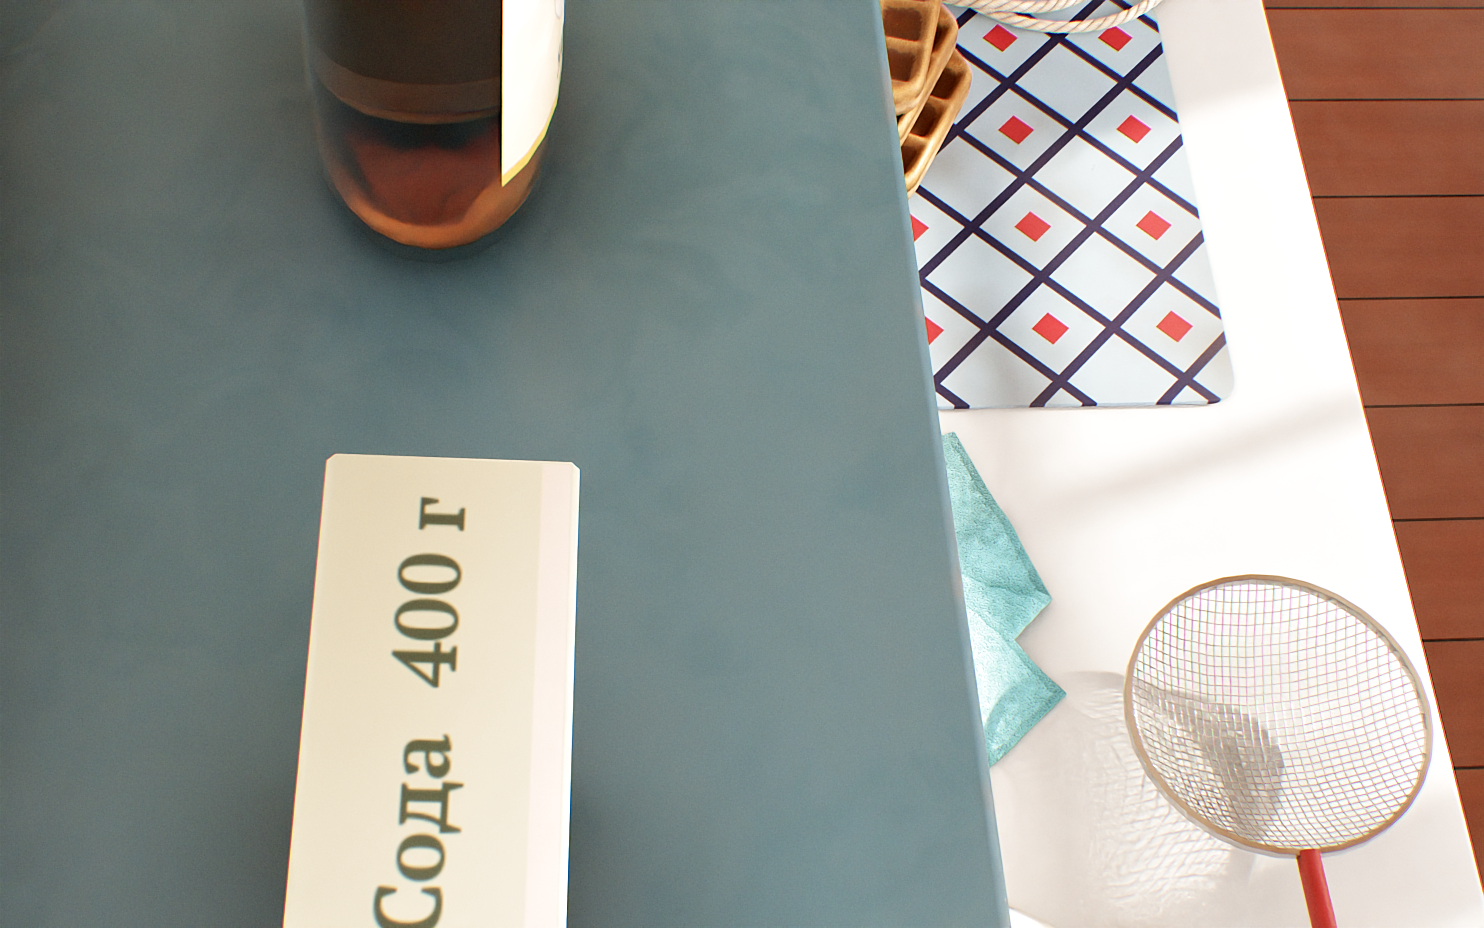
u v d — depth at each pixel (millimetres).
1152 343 1279
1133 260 1306
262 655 458
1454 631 2142
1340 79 2466
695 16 550
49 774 442
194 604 462
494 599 344
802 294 513
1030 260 1300
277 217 511
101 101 522
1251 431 1259
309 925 317
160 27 534
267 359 492
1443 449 2242
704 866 444
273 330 496
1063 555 1210
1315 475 1249
